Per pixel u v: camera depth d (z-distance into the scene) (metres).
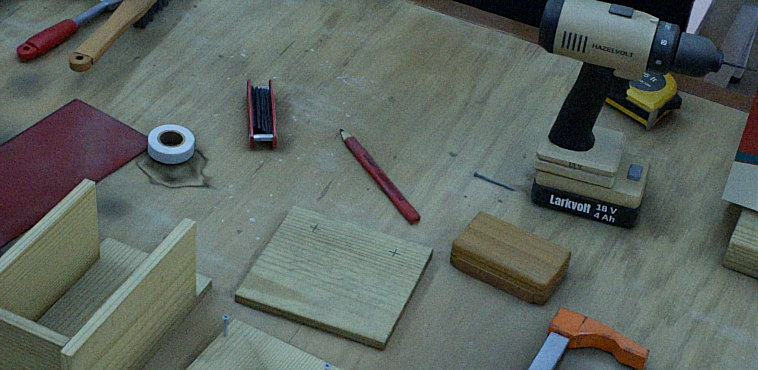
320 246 1.451
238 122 1.621
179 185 1.526
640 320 1.422
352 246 1.455
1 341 1.216
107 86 1.654
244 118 1.628
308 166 1.570
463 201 1.545
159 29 1.756
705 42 1.400
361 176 1.564
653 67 1.410
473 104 1.688
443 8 1.848
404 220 1.512
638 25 1.401
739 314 1.441
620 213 1.517
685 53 1.398
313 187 1.542
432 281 1.441
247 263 1.439
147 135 1.589
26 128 1.580
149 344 1.312
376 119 1.648
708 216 1.560
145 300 1.270
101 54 1.648
